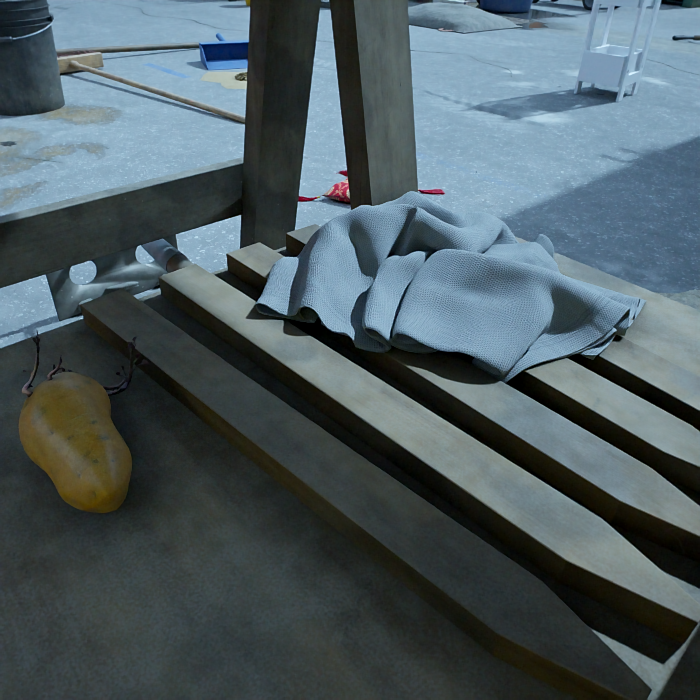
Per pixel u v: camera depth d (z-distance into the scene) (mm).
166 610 287
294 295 482
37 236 726
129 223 802
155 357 422
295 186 916
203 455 372
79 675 260
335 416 397
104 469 307
